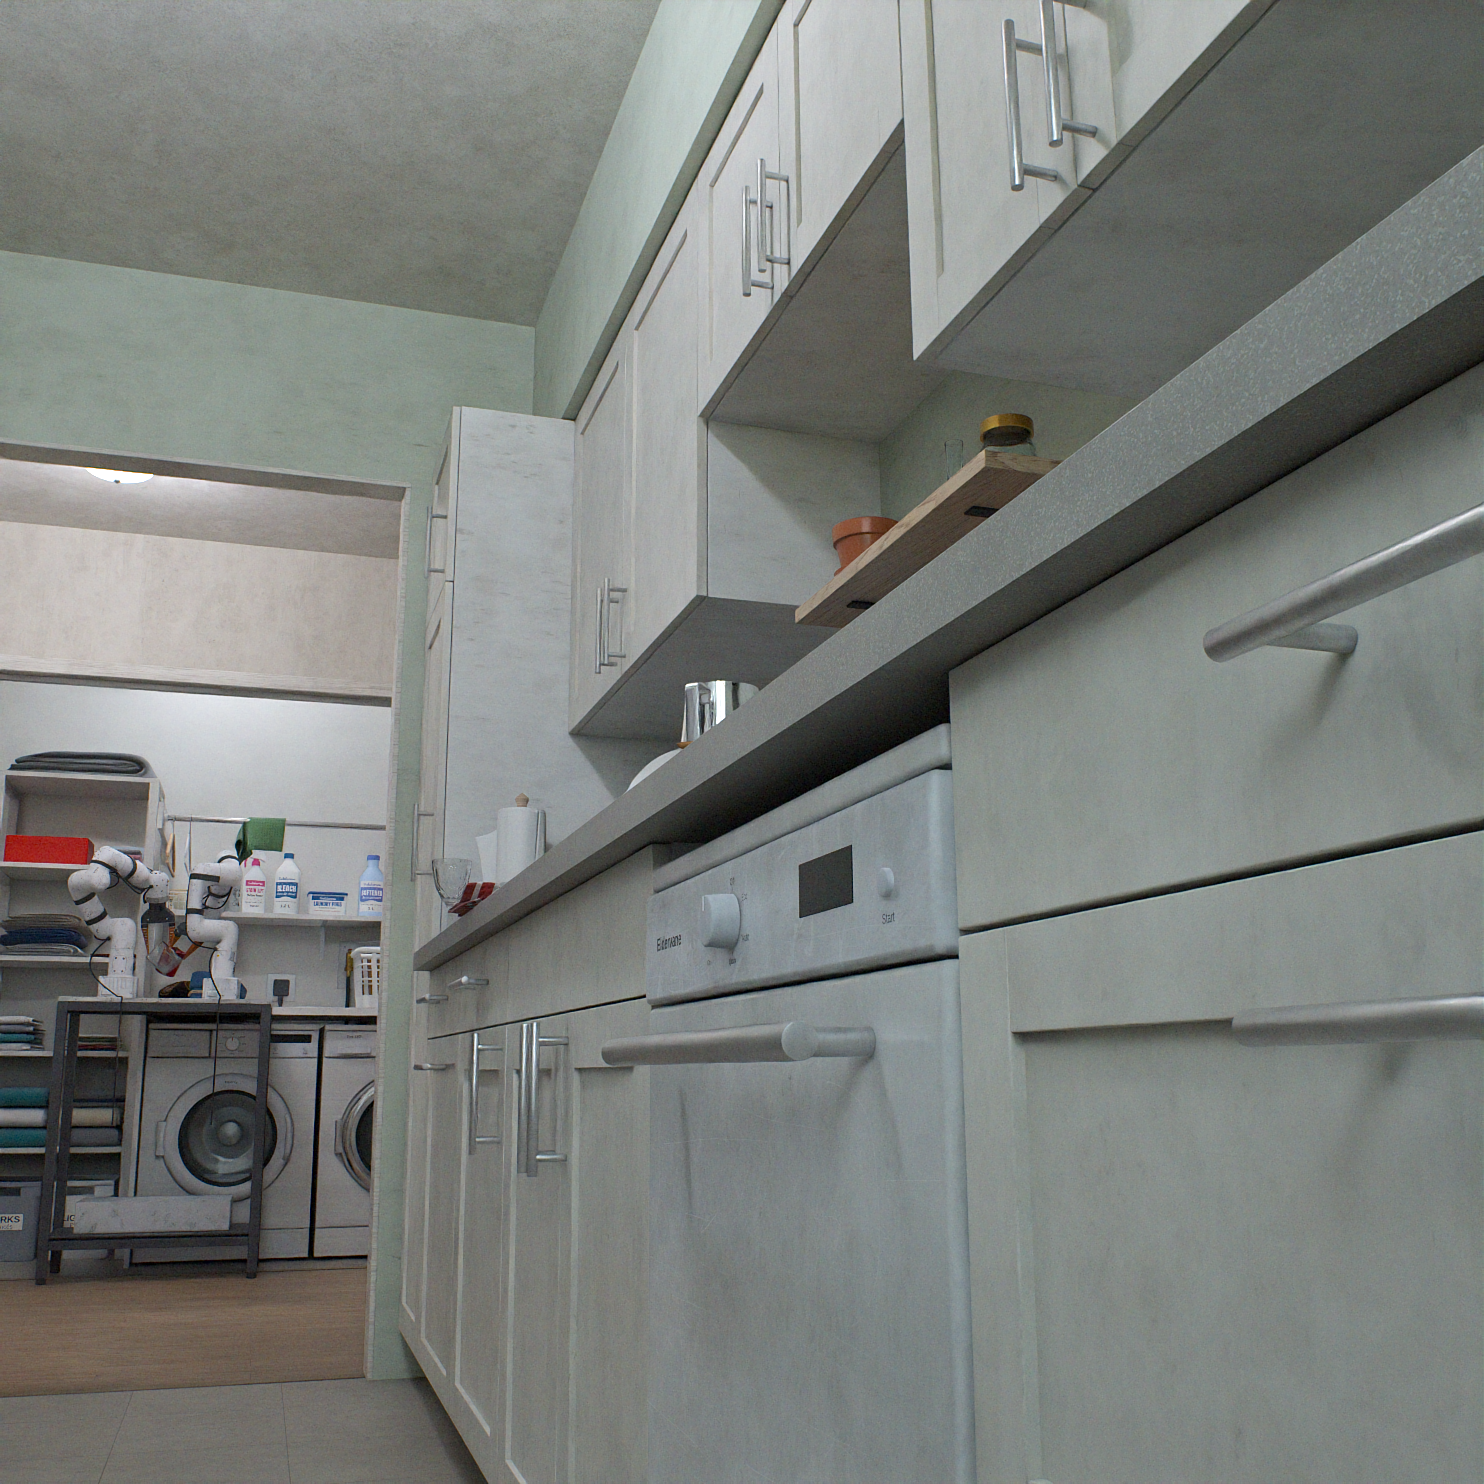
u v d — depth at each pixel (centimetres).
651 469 264.2
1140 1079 59.0
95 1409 287.0
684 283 249.9
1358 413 47.0
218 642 526.9
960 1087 72.9
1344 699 47.9
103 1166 563.5
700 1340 108.8
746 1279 99.7
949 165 148.8
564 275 344.1
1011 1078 67.6
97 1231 469.4
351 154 308.6
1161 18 112.5
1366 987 46.1
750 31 209.8
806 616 217.8
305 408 358.1
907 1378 74.9
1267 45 104.7
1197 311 142.4
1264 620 45.3
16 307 340.6
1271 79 108.4
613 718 305.4
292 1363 335.4
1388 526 46.4
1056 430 187.0
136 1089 510.9
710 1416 105.4
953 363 152.9
